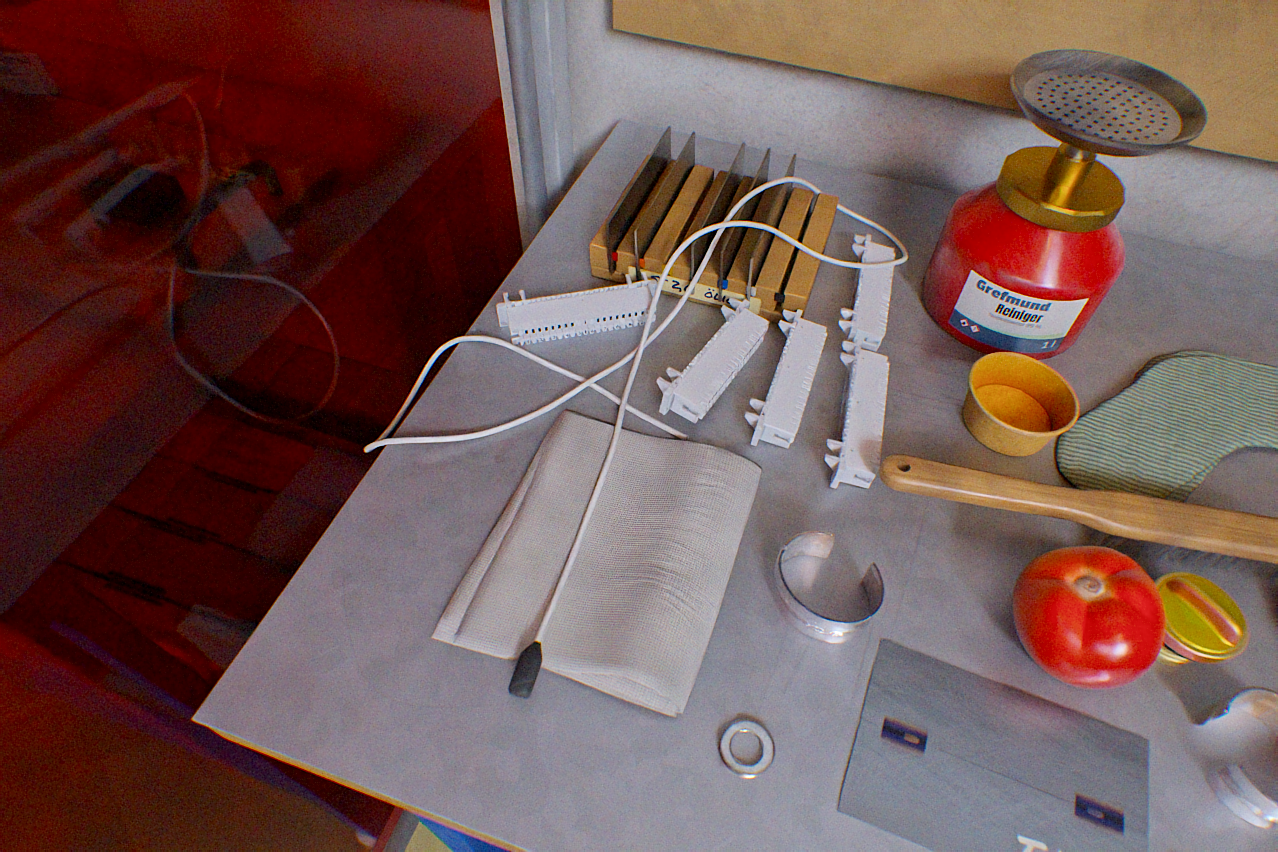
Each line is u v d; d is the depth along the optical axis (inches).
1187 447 20.93
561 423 20.63
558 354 22.53
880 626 17.61
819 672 16.87
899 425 21.40
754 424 20.39
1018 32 23.12
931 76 24.90
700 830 14.79
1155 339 24.08
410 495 19.28
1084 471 20.26
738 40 26.03
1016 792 15.40
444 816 14.75
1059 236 20.66
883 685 16.68
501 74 31.87
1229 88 22.46
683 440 20.23
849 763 15.63
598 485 19.15
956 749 15.89
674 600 16.87
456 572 18.01
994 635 17.58
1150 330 24.33
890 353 23.15
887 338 23.55
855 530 19.20
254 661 16.48
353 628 17.04
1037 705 16.54
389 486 19.42
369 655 16.68
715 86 29.30
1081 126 18.61
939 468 18.61
